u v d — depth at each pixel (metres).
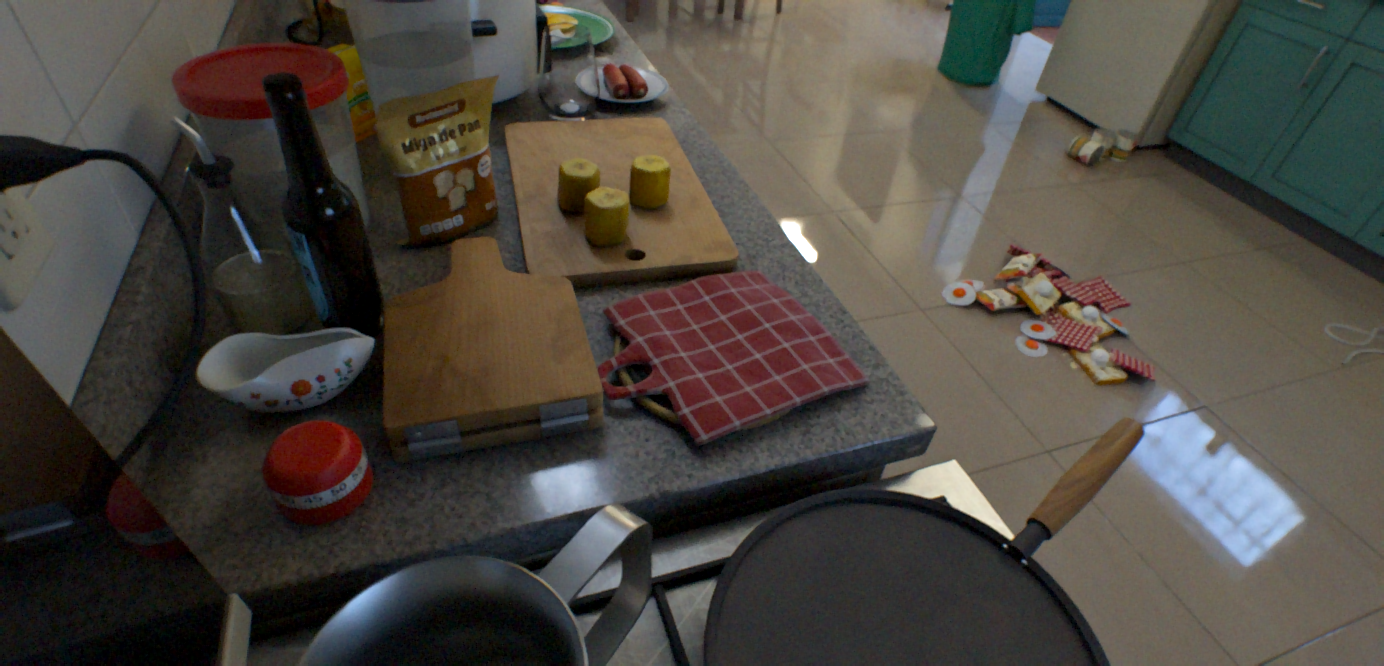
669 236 0.742
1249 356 2.181
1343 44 2.532
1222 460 1.828
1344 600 1.534
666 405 0.571
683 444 0.554
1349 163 2.581
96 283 0.503
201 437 0.516
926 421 0.596
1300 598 1.528
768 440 0.564
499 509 0.494
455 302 0.595
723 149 2.930
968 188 2.868
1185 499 1.716
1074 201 2.872
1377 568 1.607
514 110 0.984
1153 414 1.939
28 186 0.441
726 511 0.563
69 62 0.518
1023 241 2.588
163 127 0.677
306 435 0.465
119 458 0.386
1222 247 2.696
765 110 3.278
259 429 0.527
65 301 0.460
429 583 0.280
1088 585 1.508
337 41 1.126
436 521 0.482
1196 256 2.624
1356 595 1.547
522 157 0.845
